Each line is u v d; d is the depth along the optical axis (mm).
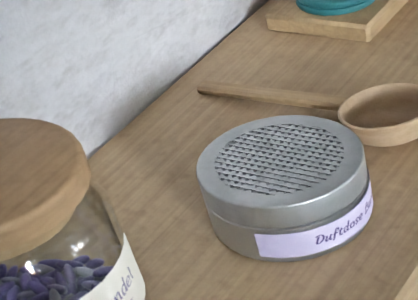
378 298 348
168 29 488
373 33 496
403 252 365
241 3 539
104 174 442
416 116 427
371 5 507
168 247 392
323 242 365
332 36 505
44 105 425
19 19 401
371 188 400
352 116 431
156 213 411
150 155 448
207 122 463
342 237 368
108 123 465
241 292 363
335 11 503
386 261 363
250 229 363
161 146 453
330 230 363
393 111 435
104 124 463
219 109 470
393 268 359
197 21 508
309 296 355
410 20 510
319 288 357
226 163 379
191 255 385
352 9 503
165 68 494
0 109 403
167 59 493
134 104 479
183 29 499
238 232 368
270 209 352
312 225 359
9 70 402
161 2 478
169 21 487
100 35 446
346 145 375
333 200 356
